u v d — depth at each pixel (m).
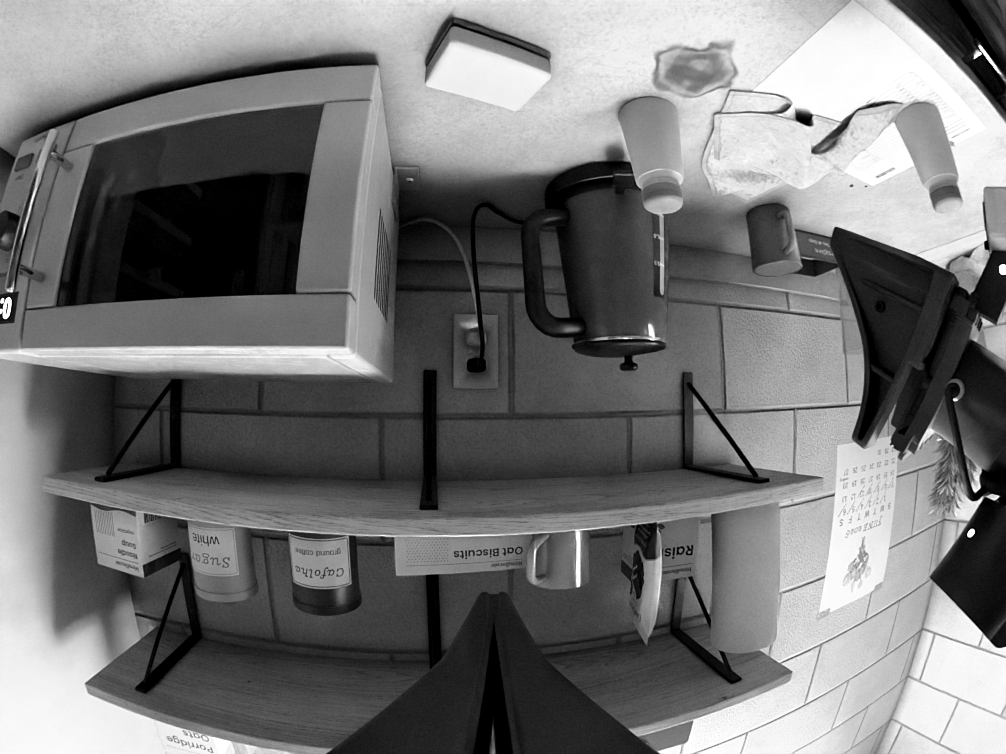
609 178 0.492
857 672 0.748
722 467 0.695
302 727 0.413
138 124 0.269
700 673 0.532
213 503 0.404
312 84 0.292
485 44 0.276
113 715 0.399
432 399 0.674
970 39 0.265
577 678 0.572
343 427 0.659
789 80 0.285
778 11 0.211
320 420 0.655
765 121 0.348
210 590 0.444
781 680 0.463
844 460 0.775
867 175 0.400
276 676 0.523
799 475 0.535
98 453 0.547
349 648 0.622
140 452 0.604
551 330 0.503
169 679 0.431
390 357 0.561
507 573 0.668
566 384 0.709
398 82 0.345
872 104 0.273
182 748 0.424
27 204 0.208
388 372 0.538
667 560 0.558
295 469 0.642
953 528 0.790
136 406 0.610
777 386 0.765
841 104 0.292
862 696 0.747
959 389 0.127
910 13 0.158
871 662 0.758
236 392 0.640
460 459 0.677
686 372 0.733
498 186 0.560
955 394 0.118
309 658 0.597
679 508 0.463
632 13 0.252
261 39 0.260
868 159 0.366
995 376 0.116
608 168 0.481
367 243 0.339
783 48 0.248
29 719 0.216
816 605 0.741
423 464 0.664
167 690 0.403
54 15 0.141
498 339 0.701
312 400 0.656
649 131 0.355
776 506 0.520
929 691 0.659
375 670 0.589
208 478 0.545
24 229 0.209
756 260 0.558
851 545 0.763
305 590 0.466
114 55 0.217
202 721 0.366
